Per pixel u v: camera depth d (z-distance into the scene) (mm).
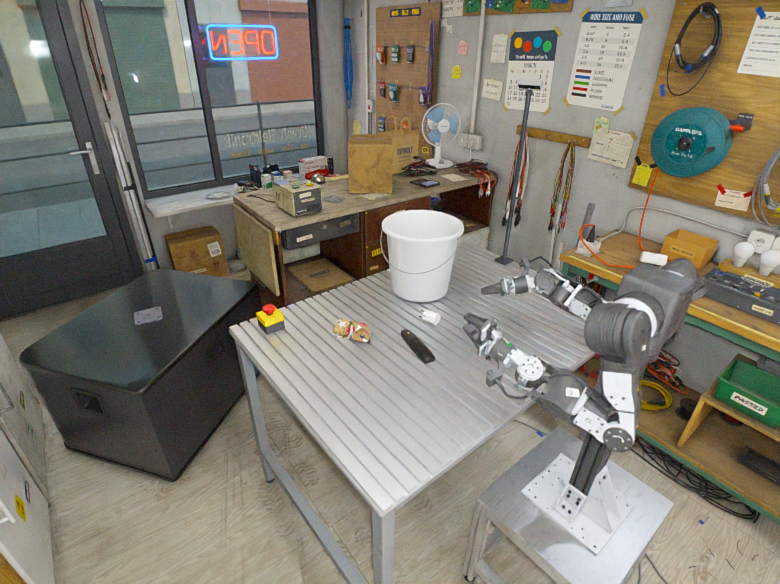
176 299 2107
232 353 2117
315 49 3542
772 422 1455
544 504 1241
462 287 1713
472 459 1948
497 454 1973
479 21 2470
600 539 1147
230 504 1735
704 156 1655
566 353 1347
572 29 2062
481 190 2612
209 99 3206
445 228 1656
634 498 1266
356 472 962
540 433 2080
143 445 1721
